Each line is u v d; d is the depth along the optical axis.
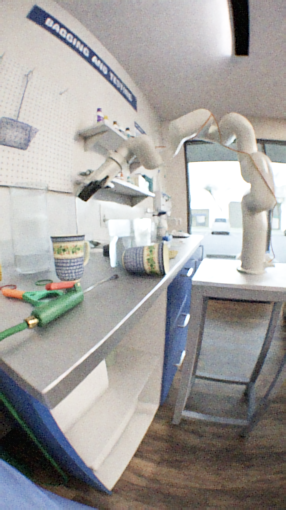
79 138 0.925
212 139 0.615
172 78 1.402
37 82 0.547
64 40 0.565
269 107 1.523
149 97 1.809
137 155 0.587
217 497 0.208
